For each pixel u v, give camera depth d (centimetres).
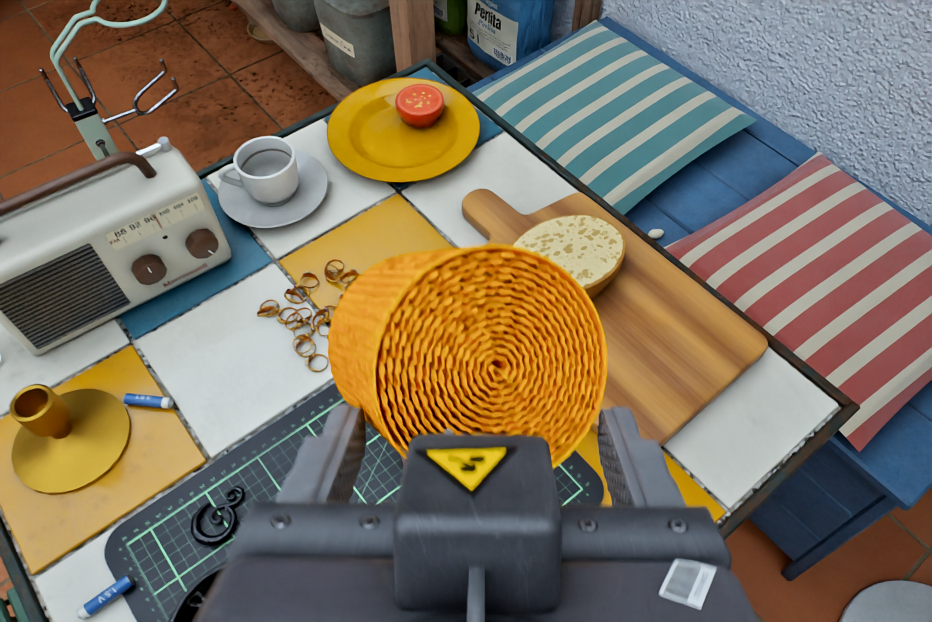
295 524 16.8
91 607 55.9
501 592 13.8
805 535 115.4
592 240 71.7
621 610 14.1
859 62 116.7
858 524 103.2
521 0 148.8
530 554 13.5
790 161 123.8
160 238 68.3
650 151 115.4
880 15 110.2
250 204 80.4
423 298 23.8
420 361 23.6
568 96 121.9
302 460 22.1
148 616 56.3
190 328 71.7
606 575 15.0
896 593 124.6
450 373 23.8
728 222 107.7
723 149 124.6
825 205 108.3
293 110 196.9
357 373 25.7
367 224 79.4
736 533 132.3
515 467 15.1
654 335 69.2
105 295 69.0
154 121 194.3
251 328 71.7
